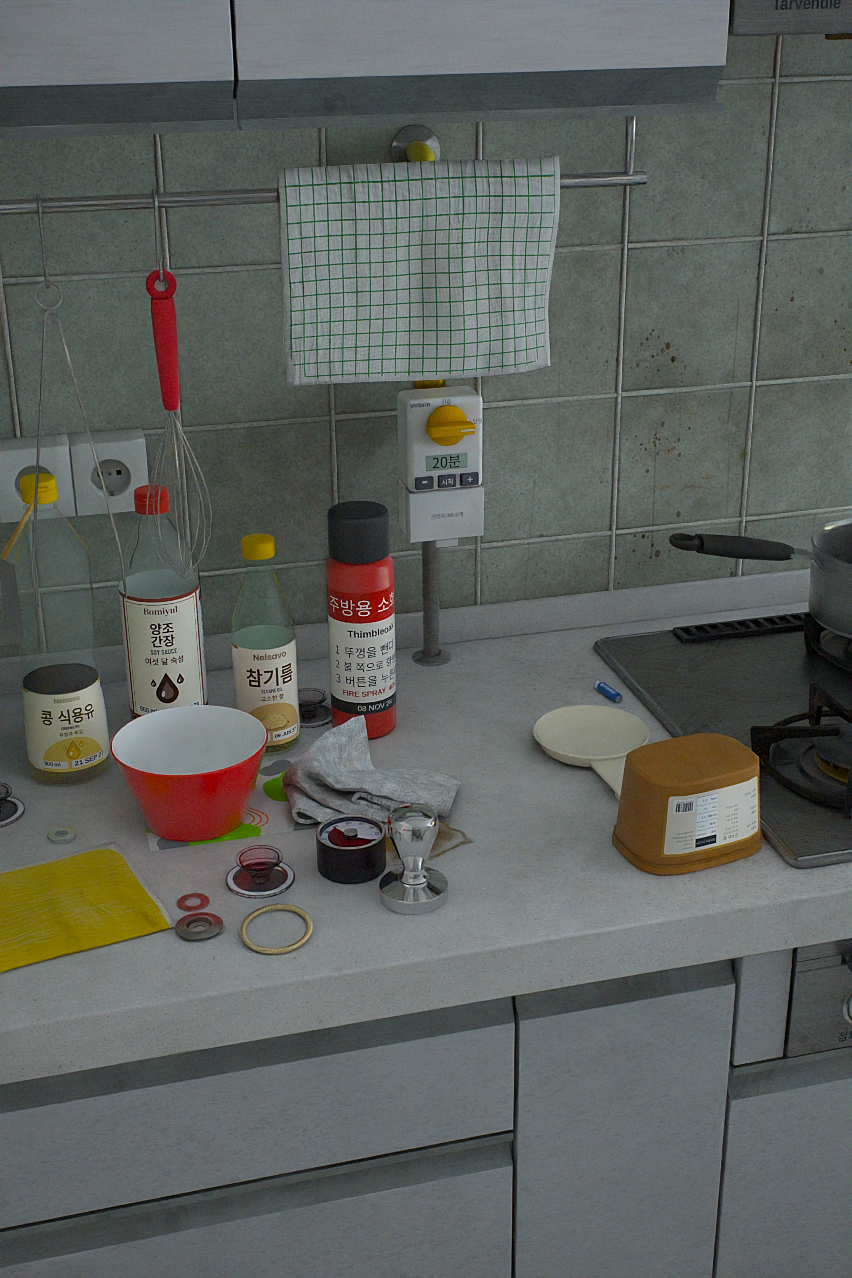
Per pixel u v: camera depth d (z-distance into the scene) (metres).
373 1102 1.314
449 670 1.742
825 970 1.382
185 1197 1.301
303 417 1.673
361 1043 1.292
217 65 1.193
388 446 1.709
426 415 1.586
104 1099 1.243
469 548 1.780
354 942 1.267
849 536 1.780
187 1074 1.259
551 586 1.827
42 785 1.511
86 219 1.537
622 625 1.853
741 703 1.641
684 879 1.348
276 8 1.189
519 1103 1.356
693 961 1.318
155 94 1.200
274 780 1.509
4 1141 1.234
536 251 1.352
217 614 1.734
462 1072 1.326
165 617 1.475
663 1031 1.366
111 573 1.684
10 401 1.588
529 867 1.368
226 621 1.740
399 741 1.587
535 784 1.503
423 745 1.579
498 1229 1.406
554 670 1.739
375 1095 1.312
